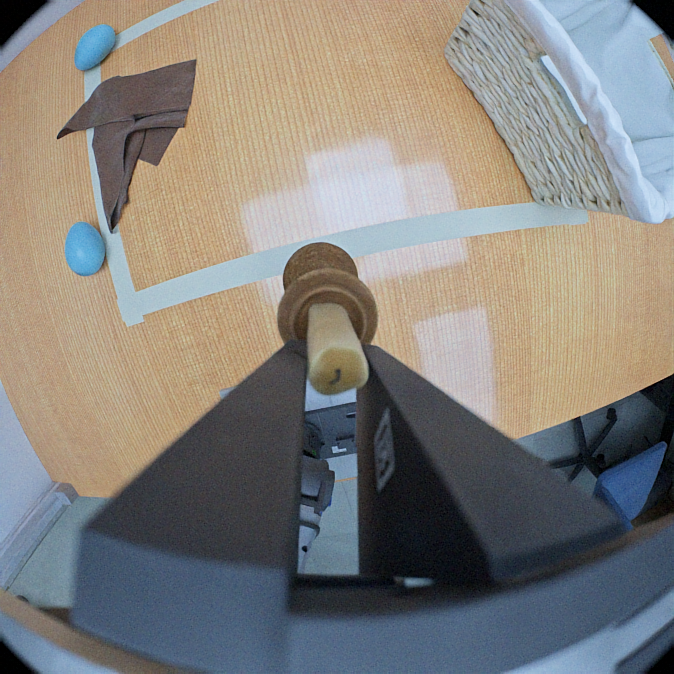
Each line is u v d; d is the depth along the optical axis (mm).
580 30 217
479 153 344
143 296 399
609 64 223
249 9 272
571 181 259
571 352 427
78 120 299
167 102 309
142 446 477
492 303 405
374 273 394
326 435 440
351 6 275
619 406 1326
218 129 333
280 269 391
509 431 468
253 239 379
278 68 309
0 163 309
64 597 565
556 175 275
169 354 425
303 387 65
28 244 364
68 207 352
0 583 246
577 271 388
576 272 389
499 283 396
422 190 361
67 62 265
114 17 247
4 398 446
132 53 281
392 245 383
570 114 200
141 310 405
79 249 321
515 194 359
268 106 326
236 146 342
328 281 128
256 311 407
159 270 388
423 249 384
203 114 325
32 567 511
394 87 319
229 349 423
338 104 327
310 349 89
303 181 358
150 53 285
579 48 242
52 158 323
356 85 318
